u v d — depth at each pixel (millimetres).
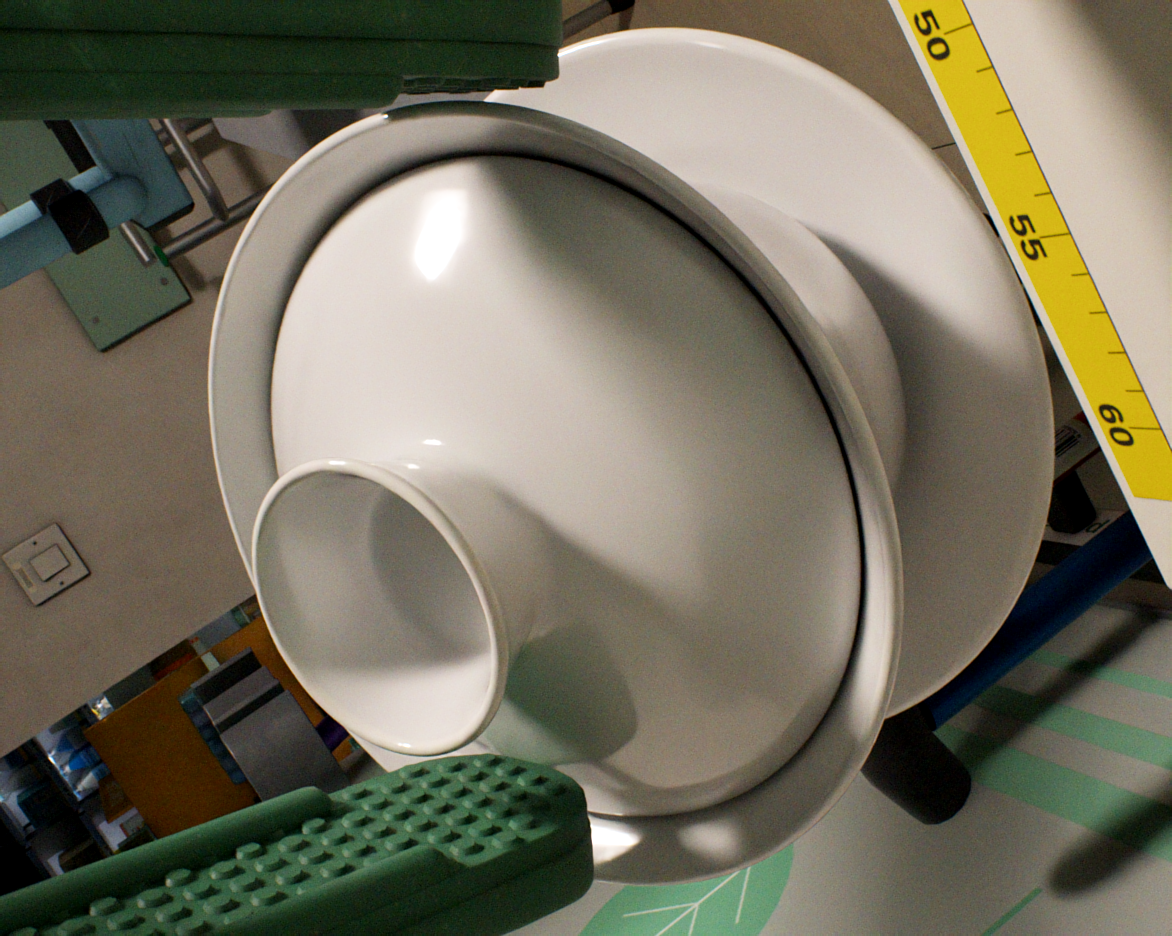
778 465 158
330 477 161
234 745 920
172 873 160
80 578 2144
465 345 166
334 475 159
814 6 1882
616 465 160
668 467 159
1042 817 705
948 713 600
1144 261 312
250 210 2068
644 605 164
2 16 115
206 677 1081
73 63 120
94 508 2153
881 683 159
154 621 2191
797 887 757
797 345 155
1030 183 329
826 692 169
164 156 634
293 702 933
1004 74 316
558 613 168
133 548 2175
